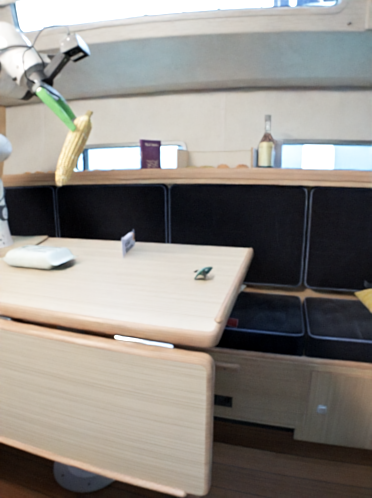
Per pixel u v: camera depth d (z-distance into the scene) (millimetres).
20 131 2071
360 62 1342
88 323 574
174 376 514
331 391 1110
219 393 1258
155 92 1873
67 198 1772
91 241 1222
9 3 1340
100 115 1956
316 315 1292
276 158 1611
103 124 1962
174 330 532
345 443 1138
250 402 1229
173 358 508
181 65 1518
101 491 1001
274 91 1718
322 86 1654
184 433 535
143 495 990
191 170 1525
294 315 1296
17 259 862
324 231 1442
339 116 1657
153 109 1893
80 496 979
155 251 1058
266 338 1176
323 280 1492
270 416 1219
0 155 1077
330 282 1485
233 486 1020
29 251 867
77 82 1717
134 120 1924
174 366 510
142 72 1598
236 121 1793
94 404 577
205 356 506
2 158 1102
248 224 1528
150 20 1290
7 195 1846
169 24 1291
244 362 1198
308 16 1176
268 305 1394
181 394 518
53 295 677
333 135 1679
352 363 1089
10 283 751
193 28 1281
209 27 1267
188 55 1437
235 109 1783
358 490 974
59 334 572
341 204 1396
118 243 1182
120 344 541
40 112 2024
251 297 1486
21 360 606
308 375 1140
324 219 1431
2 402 654
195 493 562
